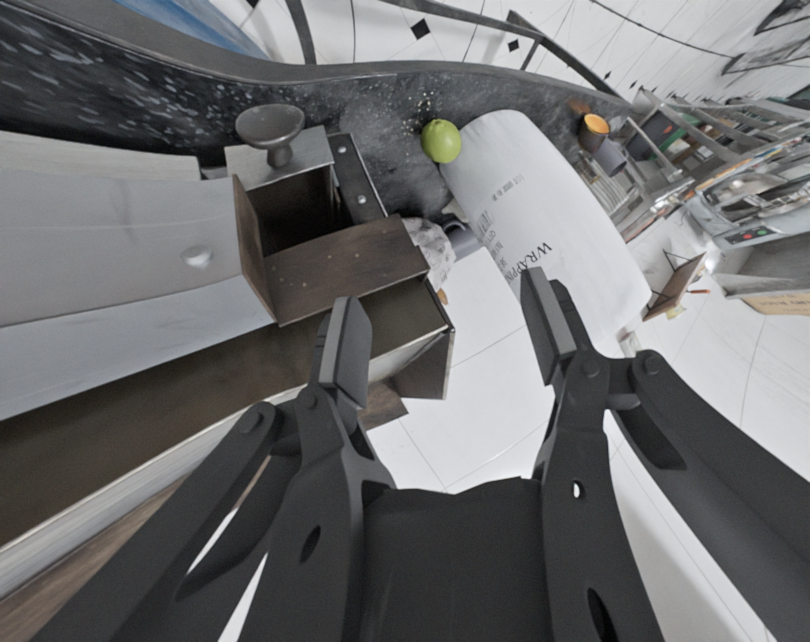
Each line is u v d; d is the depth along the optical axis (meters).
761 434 1.088
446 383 0.277
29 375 0.101
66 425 0.125
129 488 0.164
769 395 1.238
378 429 0.666
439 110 0.365
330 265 0.180
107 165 0.143
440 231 0.600
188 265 0.103
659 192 0.965
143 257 0.100
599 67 1.240
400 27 0.672
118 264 0.097
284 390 0.150
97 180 0.111
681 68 1.689
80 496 0.119
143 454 0.123
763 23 1.749
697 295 1.522
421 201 0.570
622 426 0.062
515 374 0.874
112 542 0.473
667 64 1.543
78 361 0.103
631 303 0.312
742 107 2.815
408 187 0.504
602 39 1.070
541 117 0.488
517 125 0.410
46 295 0.091
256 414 0.057
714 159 1.943
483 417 0.775
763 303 1.619
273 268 0.164
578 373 0.061
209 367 0.140
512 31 0.645
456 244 0.729
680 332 1.268
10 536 0.116
